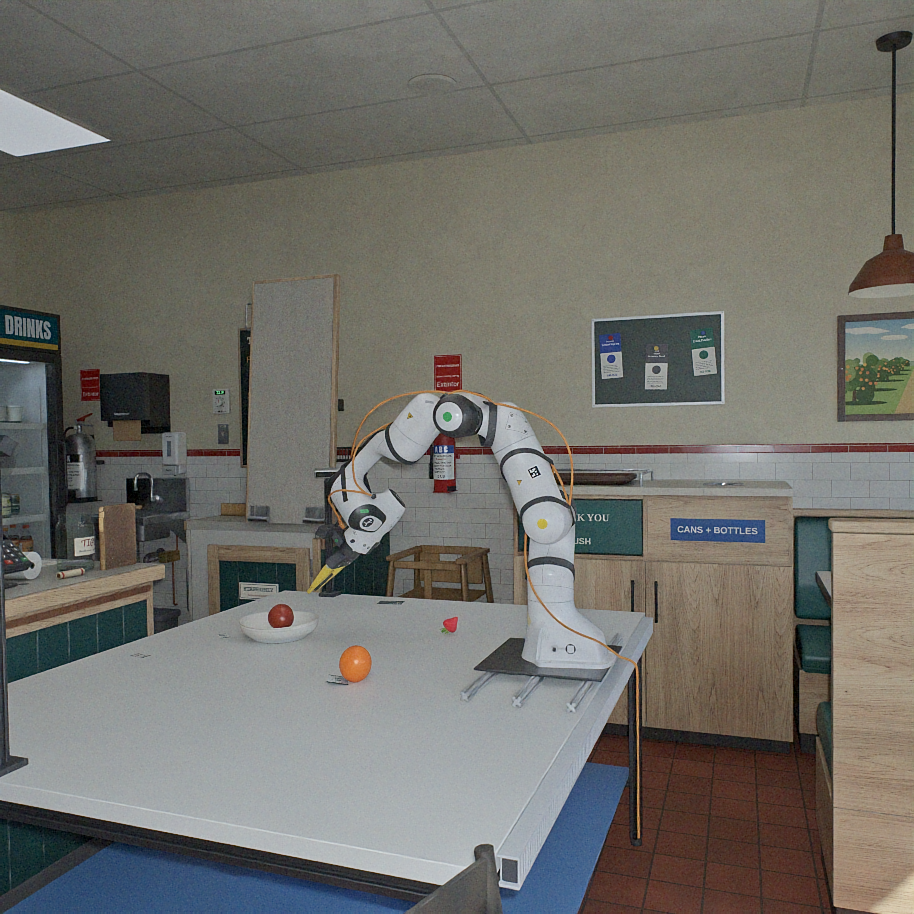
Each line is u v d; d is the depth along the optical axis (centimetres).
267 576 360.4
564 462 394.7
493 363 404.9
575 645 186.1
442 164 410.3
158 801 124.9
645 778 300.1
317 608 264.9
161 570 246.6
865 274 292.2
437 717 160.6
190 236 461.8
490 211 402.8
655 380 378.0
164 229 467.5
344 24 278.0
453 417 188.0
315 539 354.1
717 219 367.6
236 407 455.5
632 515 333.7
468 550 394.2
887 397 346.5
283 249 442.2
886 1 268.0
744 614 318.4
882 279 285.4
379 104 345.3
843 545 197.0
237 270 452.3
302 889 188.2
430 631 231.5
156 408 459.2
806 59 309.0
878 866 196.9
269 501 360.8
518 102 345.2
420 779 131.6
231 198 452.0
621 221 381.8
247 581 364.0
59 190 457.2
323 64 307.6
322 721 159.2
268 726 156.9
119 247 478.5
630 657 202.8
